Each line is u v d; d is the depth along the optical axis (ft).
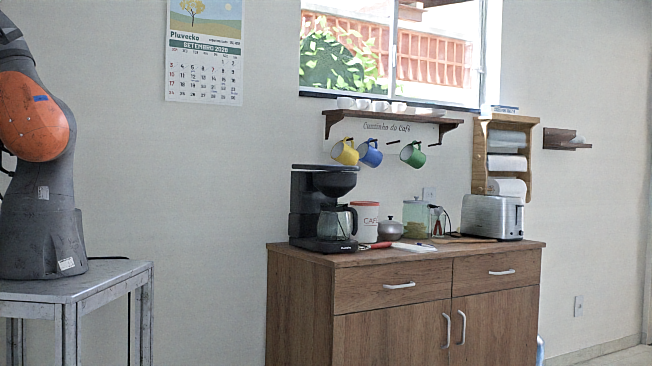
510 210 8.373
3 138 4.516
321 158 8.136
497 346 8.062
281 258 7.410
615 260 12.396
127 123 6.659
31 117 4.466
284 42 7.724
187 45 6.985
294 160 7.899
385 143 8.673
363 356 6.763
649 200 13.041
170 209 6.989
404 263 7.037
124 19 6.579
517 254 8.195
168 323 7.043
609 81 11.937
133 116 6.692
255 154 7.574
